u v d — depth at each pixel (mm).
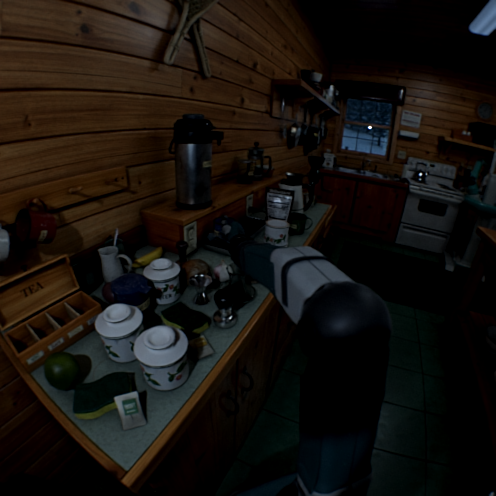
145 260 826
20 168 510
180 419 382
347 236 3547
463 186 3022
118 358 468
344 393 217
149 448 326
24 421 576
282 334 1121
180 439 418
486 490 136
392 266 2766
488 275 2604
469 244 2319
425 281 2471
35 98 490
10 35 373
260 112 1681
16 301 469
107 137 729
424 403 1203
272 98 1770
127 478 275
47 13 424
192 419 416
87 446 307
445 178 3196
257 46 1409
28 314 477
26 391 590
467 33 1723
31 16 394
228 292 593
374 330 213
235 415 748
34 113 501
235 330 600
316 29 2463
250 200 1322
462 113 2832
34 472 587
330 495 221
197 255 938
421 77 2922
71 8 471
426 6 1531
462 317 1601
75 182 653
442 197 2801
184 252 829
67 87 558
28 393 596
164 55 825
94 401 363
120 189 812
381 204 3265
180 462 439
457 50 2188
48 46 466
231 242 633
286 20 1688
